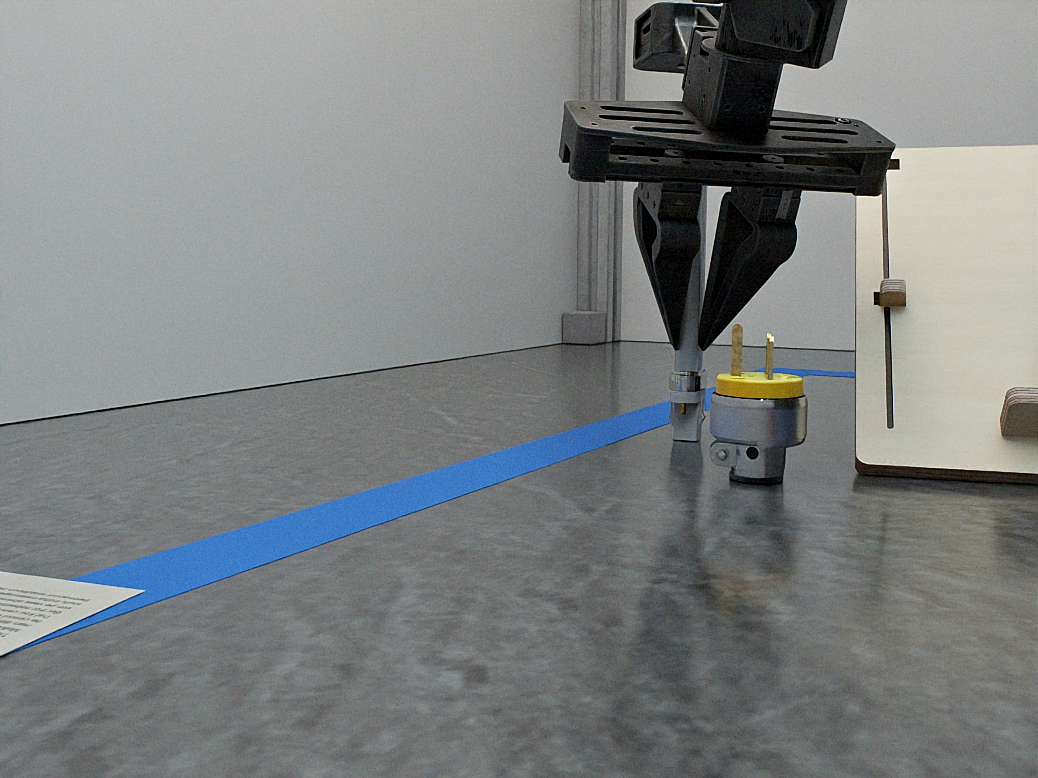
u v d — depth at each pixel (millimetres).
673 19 508
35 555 319
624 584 294
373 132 841
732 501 397
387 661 236
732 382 422
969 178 558
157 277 657
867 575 303
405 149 881
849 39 1052
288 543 334
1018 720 207
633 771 186
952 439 443
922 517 373
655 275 487
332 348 814
